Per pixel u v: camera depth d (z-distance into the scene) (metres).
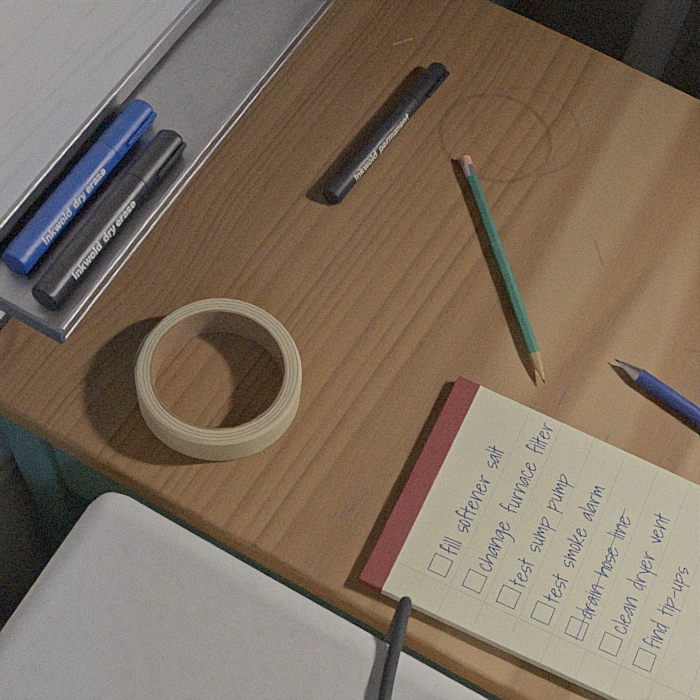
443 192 0.787
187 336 0.729
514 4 1.662
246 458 0.701
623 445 0.714
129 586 0.561
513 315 0.749
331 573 0.673
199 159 0.688
